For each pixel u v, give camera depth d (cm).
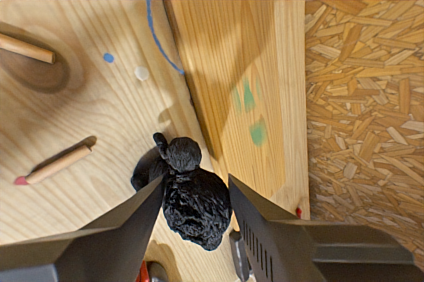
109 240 5.6
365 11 24.0
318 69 31.4
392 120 27.1
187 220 9.9
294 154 35.9
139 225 7.7
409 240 34.6
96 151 13.4
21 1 10.0
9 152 10.8
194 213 9.6
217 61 16.7
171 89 16.2
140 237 7.8
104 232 5.3
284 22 24.8
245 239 8.9
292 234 5.2
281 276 5.9
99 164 13.7
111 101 13.4
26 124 10.9
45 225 12.6
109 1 12.2
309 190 48.5
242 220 9.2
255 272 7.9
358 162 34.0
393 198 32.7
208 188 10.3
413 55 22.8
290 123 32.1
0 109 10.3
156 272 17.6
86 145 12.6
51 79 11.1
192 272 23.4
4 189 11.0
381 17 23.2
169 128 16.9
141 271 17.0
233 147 20.7
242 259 27.0
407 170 28.9
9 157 10.8
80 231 5.6
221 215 10.0
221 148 19.5
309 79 33.5
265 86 22.2
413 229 33.0
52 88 11.2
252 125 22.1
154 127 16.0
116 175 14.7
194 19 14.3
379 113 27.8
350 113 30.8
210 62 16.2
